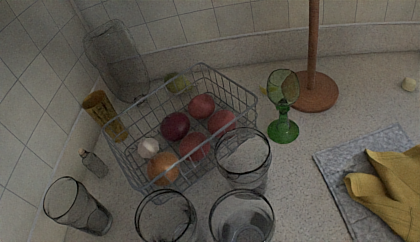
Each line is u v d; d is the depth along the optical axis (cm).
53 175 49.4
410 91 52.4
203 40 69.0
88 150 64.9
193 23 64.8
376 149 45.4
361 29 59.4
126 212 50.9
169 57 73.0
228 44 68.3
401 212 33.4
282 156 51.0
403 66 58.5
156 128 65.3
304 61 69.0
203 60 73.3
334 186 43.3
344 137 49.8
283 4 58.3
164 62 74.5
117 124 61.6
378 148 45.4
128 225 48.7
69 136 56.5
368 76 59.3
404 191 36.0
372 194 39.4
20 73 42.5
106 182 57.5
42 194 45.6
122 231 48.1
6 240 34.4
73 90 59.5
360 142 47.5
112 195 54.6
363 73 60.5
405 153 42.1
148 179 55.3
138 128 61.1
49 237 45.9
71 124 57.9
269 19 62.2
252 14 61.5
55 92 52.9
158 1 59.9
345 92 57.8
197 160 52.9
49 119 50.4
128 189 54.7
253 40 66.6
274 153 52.0
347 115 53.2
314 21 44.5
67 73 57.4
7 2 37.8
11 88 40.2
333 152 47.9
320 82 60.0
